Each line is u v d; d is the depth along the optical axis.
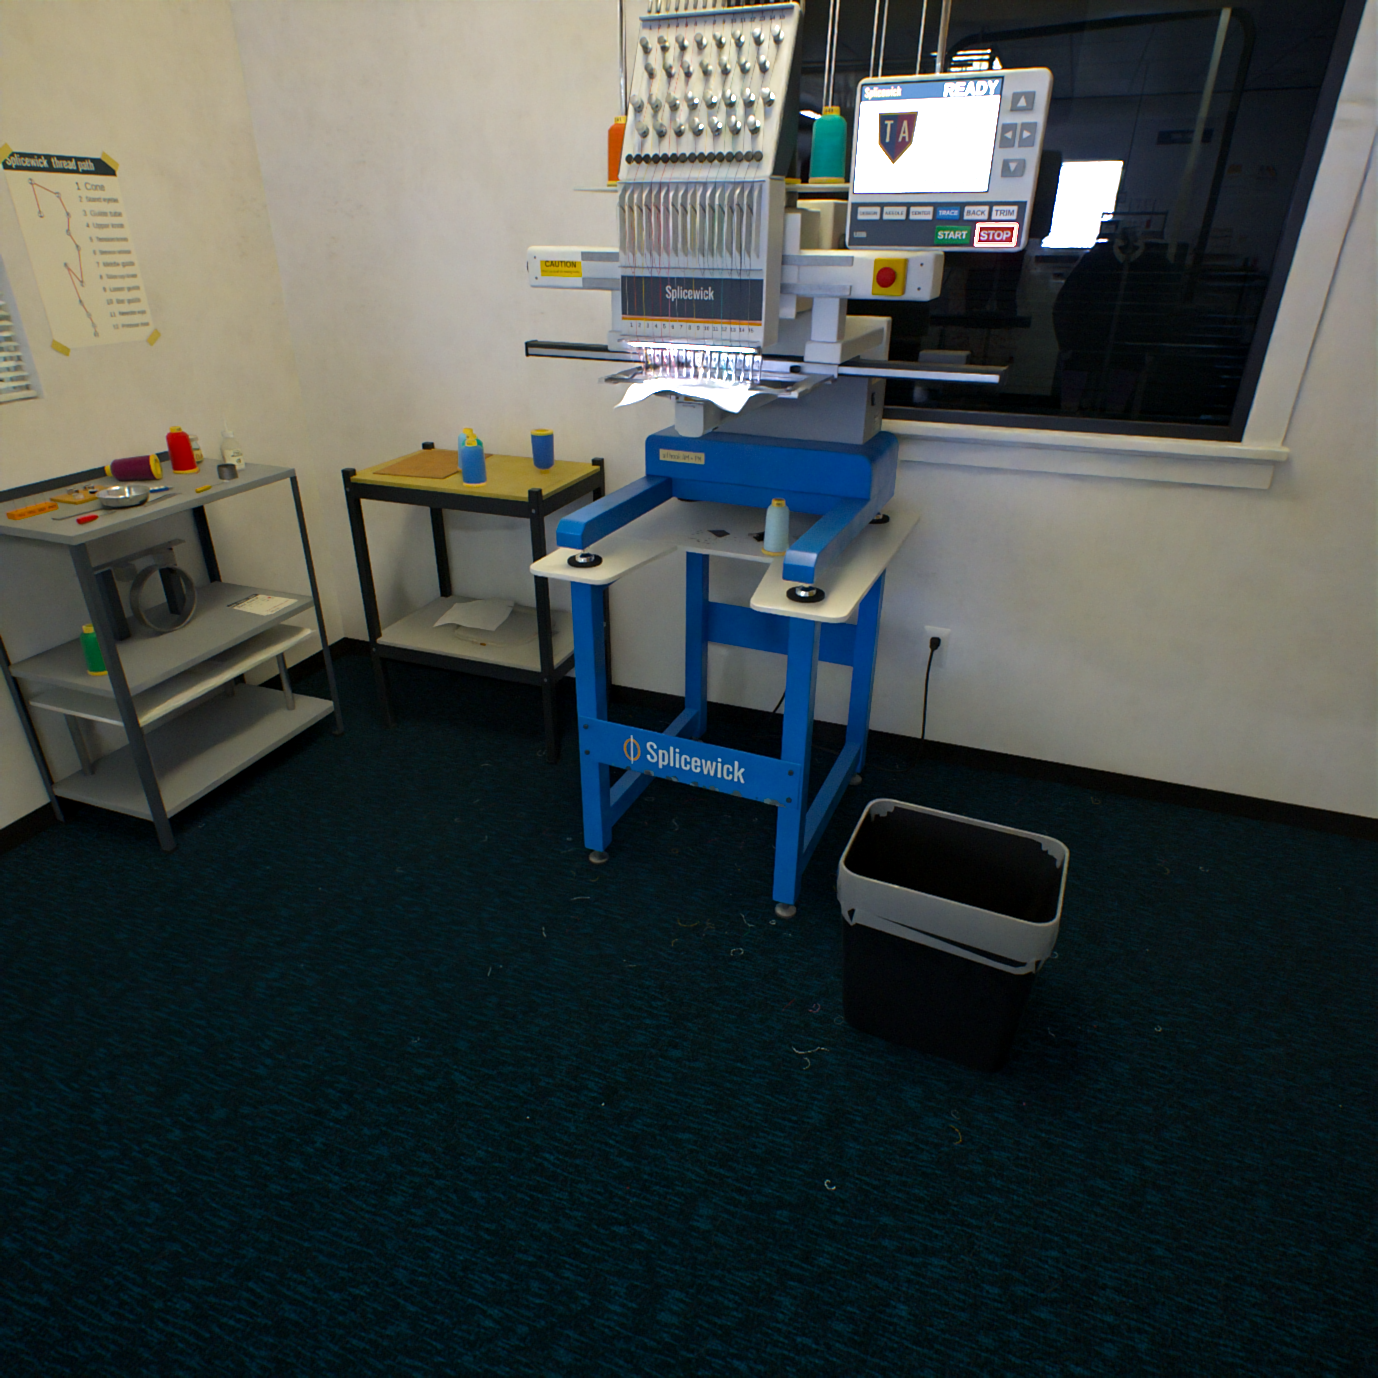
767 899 2.104
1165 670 2.323
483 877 2.171
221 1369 1.245
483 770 2.596
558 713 2.901
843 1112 1.601
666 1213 1.437
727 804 2.448
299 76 2.470
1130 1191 1.475
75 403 2.235
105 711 2.169
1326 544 2.084
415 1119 1.586
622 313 1.627
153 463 2.260
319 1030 1.760
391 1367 1.246
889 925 1.597
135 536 2.441
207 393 2.578
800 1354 1.261
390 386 2.773
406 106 2.402
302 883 2.150
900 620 2.514
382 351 2.733
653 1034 1.752
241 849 2.266
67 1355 1.261
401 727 2.816
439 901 2.094
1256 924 2.038
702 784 1.975
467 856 2.243
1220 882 2.167
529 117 2.304
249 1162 1.514
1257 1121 1.592
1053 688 2.444
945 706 2.574
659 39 1.481
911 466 2.331
